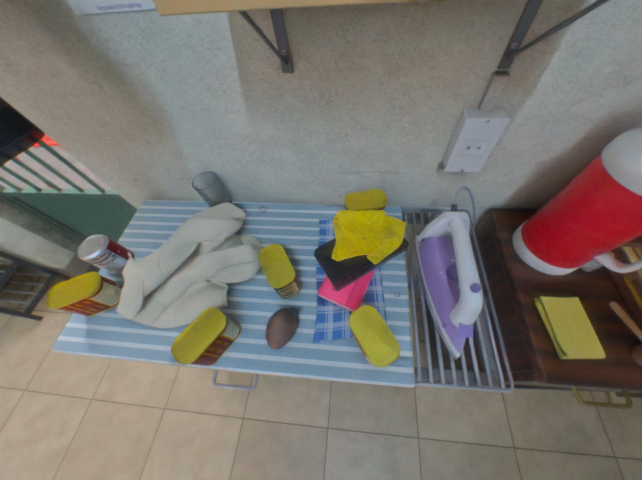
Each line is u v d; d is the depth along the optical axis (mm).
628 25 317
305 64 392
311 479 979
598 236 408
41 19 364
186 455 1041
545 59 359
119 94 461
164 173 645
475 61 369
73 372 1243
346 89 421
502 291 581
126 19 357
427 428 1042
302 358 473
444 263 506
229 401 1138
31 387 1216
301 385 1155
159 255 512
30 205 1216
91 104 484
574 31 328
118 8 345
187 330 436
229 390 1162
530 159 513
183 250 530
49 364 1270
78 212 1238
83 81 444
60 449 1075
